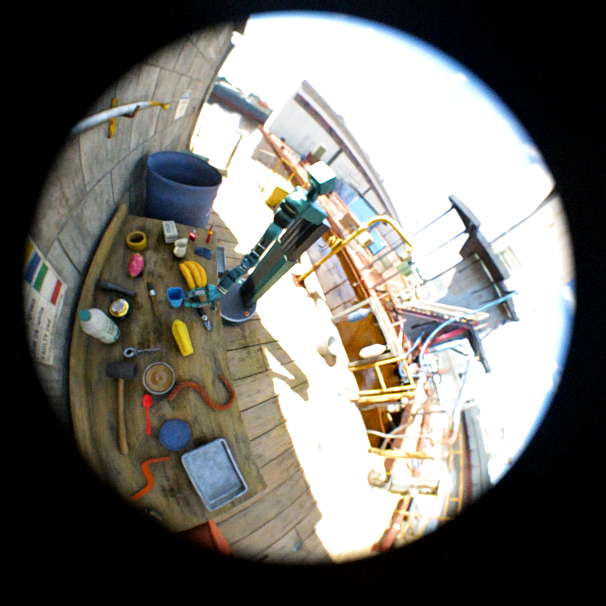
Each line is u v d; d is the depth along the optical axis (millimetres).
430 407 3984
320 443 1368
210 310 687
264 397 1344
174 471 250
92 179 227
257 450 994
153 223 647
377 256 11544
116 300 374
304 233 868
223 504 237
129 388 314
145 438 261
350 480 1215
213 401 491
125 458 176
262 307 1928
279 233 796
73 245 221
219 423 455
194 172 968
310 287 2801
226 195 2592
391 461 1934
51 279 139
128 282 463
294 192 686
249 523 488
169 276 613
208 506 210
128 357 350
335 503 921
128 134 309
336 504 915
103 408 217
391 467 1781
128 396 299
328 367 2125
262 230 2778
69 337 204
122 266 462
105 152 231
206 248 809
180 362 488
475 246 4836
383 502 1133
